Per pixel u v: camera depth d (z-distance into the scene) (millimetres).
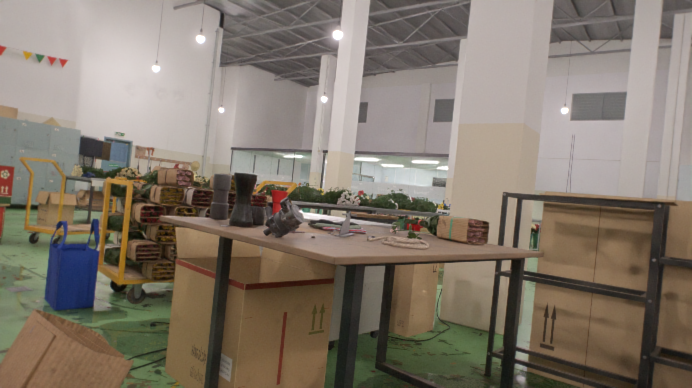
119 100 15914
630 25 16874
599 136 19846
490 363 2627
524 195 2571
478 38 3785
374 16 19087
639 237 2470
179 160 17976
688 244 2338
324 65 21283
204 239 2382
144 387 2058
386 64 24856
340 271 2766
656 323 2347
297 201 5940
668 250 2388
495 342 3335
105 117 15579
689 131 17920
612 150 19537
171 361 2206
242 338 1833
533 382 2609
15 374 649
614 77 19663
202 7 18268
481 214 3681
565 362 2602
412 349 2981
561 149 20670
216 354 1849
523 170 3632
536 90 3752
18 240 5685
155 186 3322
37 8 9890
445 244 1948
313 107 28977
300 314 2029
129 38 16025
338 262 1200
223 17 19107
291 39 21805
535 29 3595
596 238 2596
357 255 1265
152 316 3124
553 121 20933
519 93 3571
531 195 2548
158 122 17143
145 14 16419
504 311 3539
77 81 10644
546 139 21055
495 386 2491
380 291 3080
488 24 3745
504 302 3539
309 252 1261
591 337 2578
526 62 3556
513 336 2039
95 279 3189
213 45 18821
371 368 2571
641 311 2442
